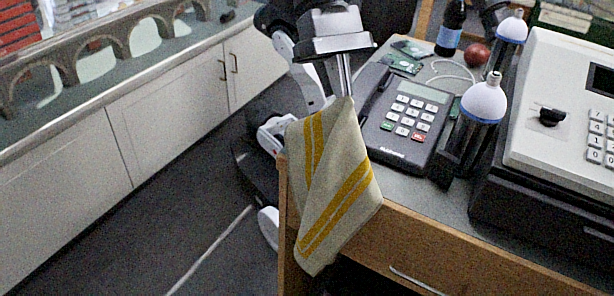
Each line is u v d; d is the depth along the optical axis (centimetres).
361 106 62.3
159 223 159.0
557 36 59.9
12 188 111.5
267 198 150.4
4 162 106.9
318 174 56.4
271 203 148.9
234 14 189.9
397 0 277.4
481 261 49.3
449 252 53.4
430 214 52.4
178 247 149.6
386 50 96.0
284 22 126.6
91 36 133.9
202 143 203.2
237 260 145.6
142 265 142.1
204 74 178.4
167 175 182.7
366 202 55.0
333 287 105.2
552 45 53.5
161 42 165.9
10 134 110.5
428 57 93.4
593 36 157.8
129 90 142.4
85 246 147.6
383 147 60.2
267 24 130.2
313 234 63.0
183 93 170.1
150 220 160.1
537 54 53.6
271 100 239.7
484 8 86.3
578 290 42.5
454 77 84.8
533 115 47.8
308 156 58.4
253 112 170.7
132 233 154.2
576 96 49.0
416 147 59.6
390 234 58.5
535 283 45.9
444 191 56.1
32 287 130.8
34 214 121.9
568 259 45.8
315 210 59.9
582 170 41.6
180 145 182.1
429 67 89.0
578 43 57.4
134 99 146.1
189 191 174.5
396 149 59.7
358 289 125.0
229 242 152.3
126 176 157.0
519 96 52.2
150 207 166.0
